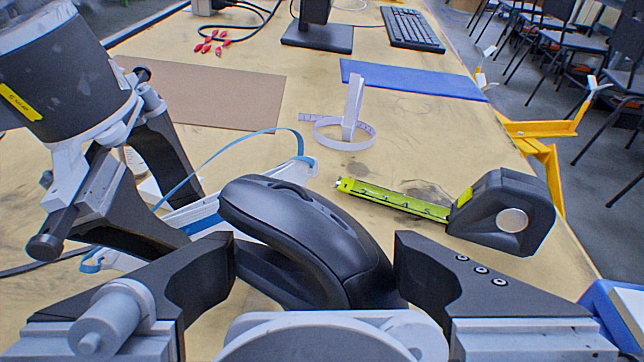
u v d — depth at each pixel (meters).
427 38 1.034
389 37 1.044
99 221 0.186
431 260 0.153
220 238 0.173
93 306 0.095
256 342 0.076
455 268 0.142
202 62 0.744
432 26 1.258
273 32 0.968
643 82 2.133
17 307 0.294
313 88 0.712
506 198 0.380
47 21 0.172
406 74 0.835
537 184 0.384
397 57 0.935
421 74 0.848
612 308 0.236
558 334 0.106
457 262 0.147
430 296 0.155
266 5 1.191
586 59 4.367
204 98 0.614
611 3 3.188
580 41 2.809
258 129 0.556
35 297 0.302
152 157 0.281
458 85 0.819
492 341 0.103
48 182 0.194
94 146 0.215
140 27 1.968
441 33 1.196
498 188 0.377
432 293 0.154
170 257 0.151
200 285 0.155
